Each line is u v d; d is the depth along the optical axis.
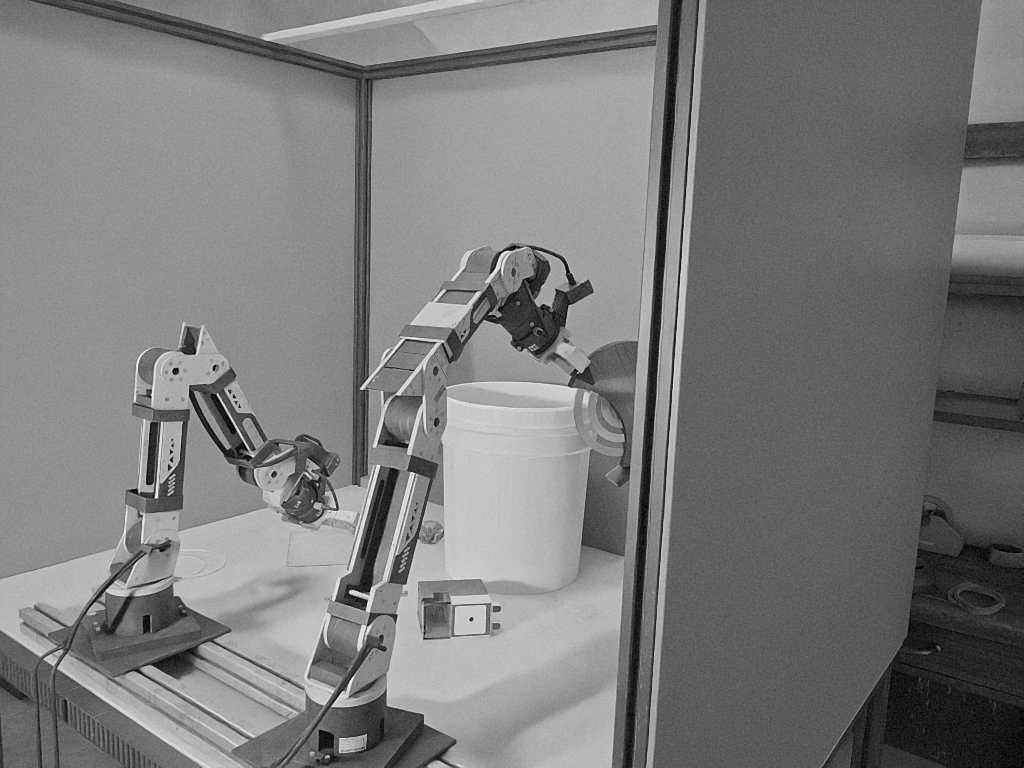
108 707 1.145
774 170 0.683
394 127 2.046
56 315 1.567
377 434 1.026
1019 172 1.722
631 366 1.287
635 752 0.644
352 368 2.179
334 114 2.030
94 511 1.672
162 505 1.227
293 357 2.022
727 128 0.600
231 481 1.923
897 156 0.993
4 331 1.498
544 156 1.795
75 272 1.585
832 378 0.890
